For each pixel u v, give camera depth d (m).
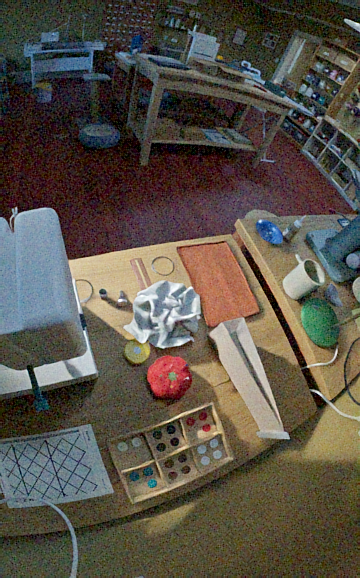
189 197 1.851
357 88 2.037
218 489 0.332
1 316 0.147
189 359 0.462
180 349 0.468
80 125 2.099
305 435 0.399
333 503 0.161
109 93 2.857
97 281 0.500
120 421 0.375
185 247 0.592
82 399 0.378
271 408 0.369
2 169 1.592
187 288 0.534
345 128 2.661
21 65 2.534
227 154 2.441
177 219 1.689
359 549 0.073
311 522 0.149
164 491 0.306
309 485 0.226
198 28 2.876
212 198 1.917
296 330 0.563
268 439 0.406
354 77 1.962
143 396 0.407
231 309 0.534
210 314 0.514
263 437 0.386
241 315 0.532
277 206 2.131
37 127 2.013
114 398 0.393
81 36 2.500
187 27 2.827
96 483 0.306
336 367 0.517
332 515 0.142
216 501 0.291
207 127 2.232
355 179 0.502
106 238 1.465
